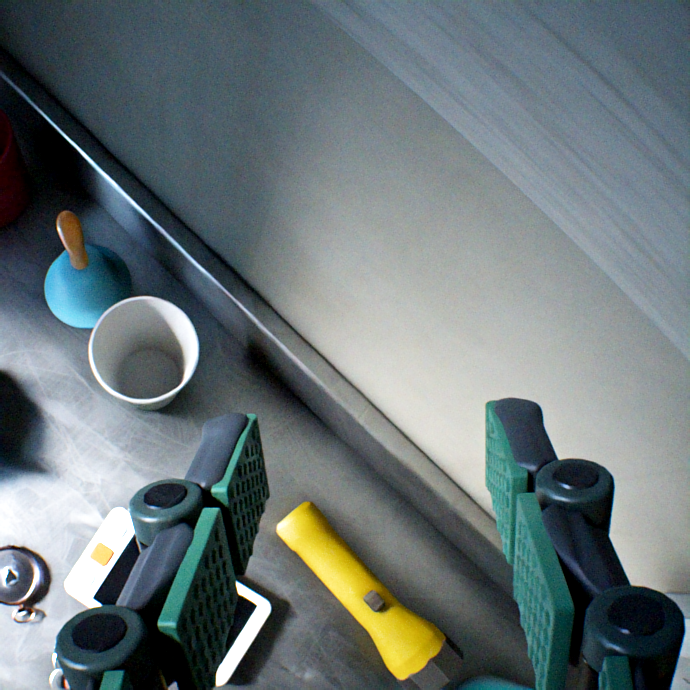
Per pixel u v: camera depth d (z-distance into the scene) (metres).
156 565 0.129
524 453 0.150
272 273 0.526
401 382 0.505
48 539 0.570
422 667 0.561
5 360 0.597
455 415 0.481
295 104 0.340
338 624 0.606
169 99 0.431
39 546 0.567
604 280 0.278
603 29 0.194
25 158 0.643
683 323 0.262
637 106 0.207
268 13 0.299
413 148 0.303
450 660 0.568
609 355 0.311
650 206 0.233
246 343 0.632
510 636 0.636
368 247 0.396
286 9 0.289
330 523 0.626
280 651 0.590
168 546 0.134
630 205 0.239
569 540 0.124
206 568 0.131
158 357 0.622
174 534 0.137
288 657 0.590
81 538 0.577
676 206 0.224
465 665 0.620
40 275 0.621
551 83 0.224
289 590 0.604
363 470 0.644
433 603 0.628
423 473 0.572
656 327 0.275
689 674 0.386
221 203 0.496
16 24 0.517
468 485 0.563
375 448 0.591
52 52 0.508
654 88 0.197
